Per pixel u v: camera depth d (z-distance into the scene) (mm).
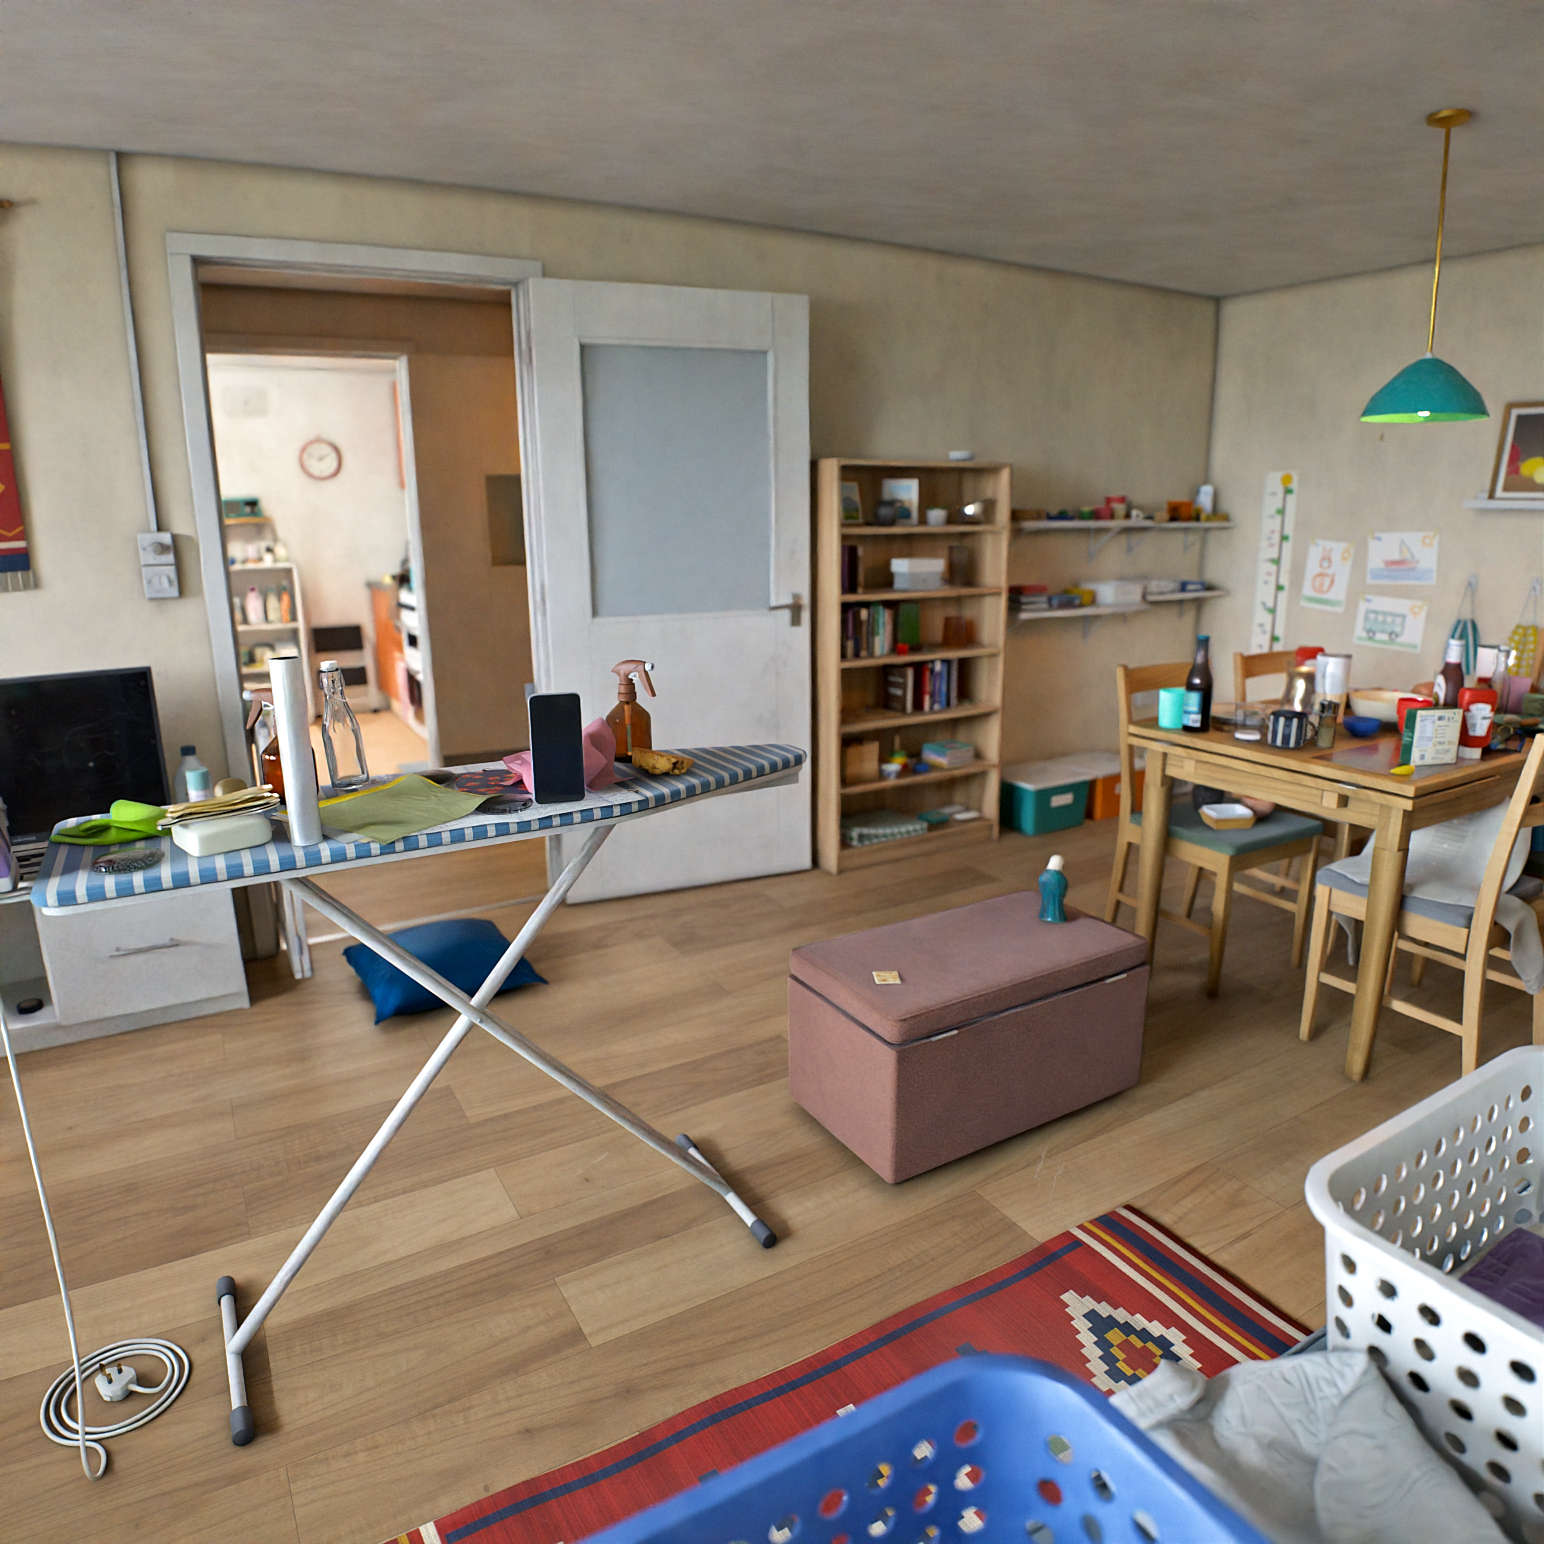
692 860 3754
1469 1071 2274
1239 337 4671
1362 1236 897
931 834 4101
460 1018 1709
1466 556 3955
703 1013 2832
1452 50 2056
